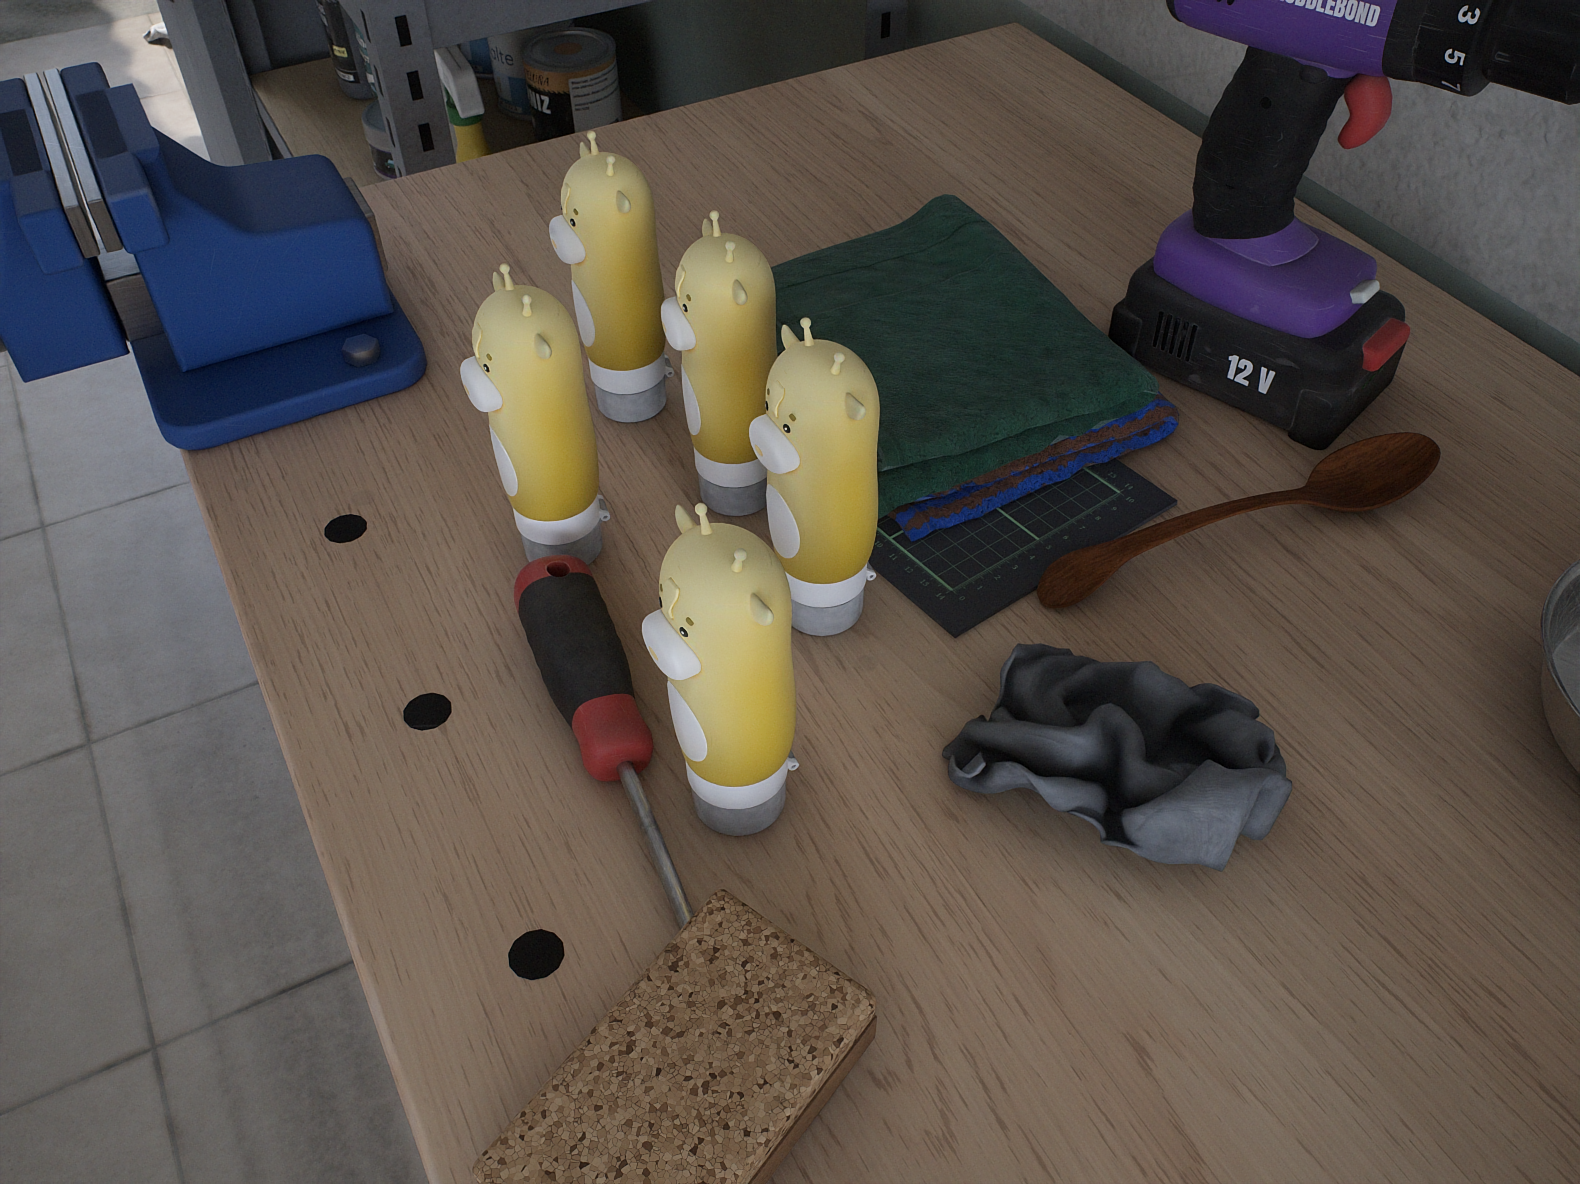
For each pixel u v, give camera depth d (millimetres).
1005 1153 408
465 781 508
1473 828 486
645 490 622
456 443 648
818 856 482
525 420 519
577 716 503
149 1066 1387
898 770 508
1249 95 584
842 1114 417
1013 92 894
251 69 1794
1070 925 461
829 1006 404
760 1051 396
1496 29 500
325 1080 1372
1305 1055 427
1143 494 610
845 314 656
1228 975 447
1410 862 476
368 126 1554
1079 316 653
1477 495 610
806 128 864
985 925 462
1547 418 647
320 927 1495
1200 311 639
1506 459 626
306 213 658
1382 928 458
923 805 497
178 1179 1306
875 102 887
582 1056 396
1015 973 449
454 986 449
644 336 615
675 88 1646
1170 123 860
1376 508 605
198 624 1822
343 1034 1407
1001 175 818
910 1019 438
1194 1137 410
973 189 807
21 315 613
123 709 1721
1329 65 552
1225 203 619
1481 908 463
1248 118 589
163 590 1869
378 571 588
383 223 792
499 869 481
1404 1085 420
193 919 1505
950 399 609
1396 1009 438
